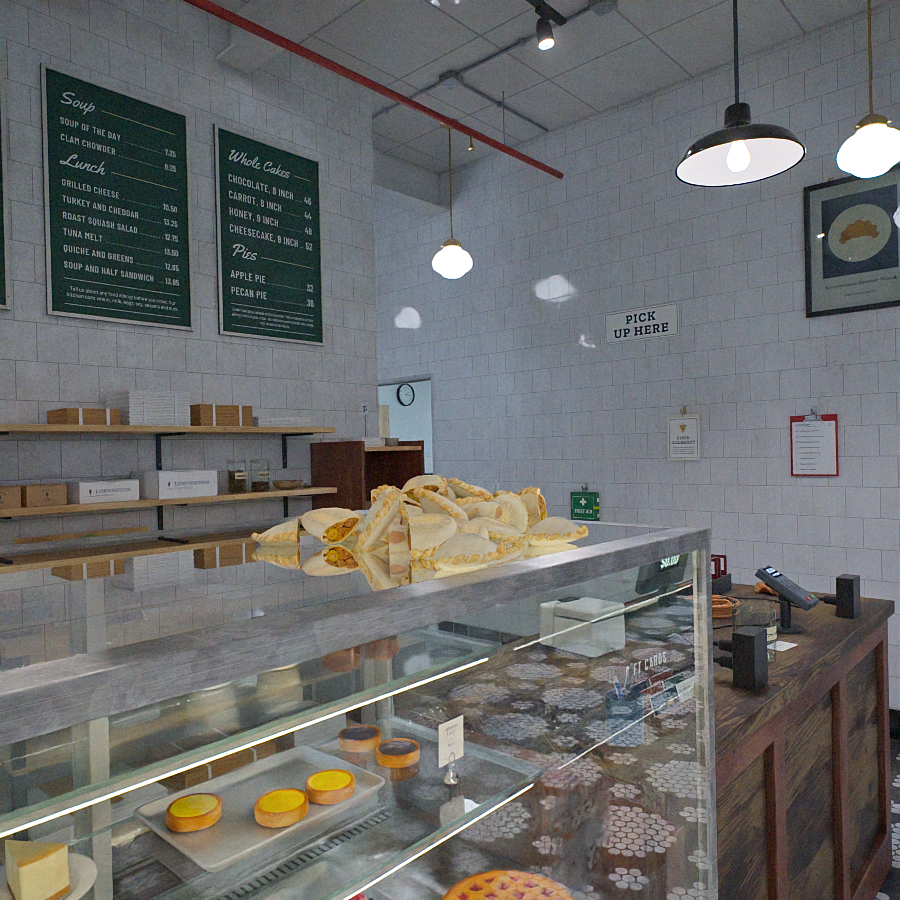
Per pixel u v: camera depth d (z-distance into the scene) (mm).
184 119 3273
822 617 2237
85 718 430
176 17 3264
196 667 483
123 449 3063
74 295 2913
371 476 4083
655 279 4305
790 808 1760
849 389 3610
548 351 4839
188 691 479
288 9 3028
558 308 4778
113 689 443
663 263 4269
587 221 4614
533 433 4937
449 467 5477
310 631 553
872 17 3508
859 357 3576
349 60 3868
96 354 2985
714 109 4043
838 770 2025
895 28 3444
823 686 1899
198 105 3338
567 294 4728
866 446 3564
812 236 3700
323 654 562
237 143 3473
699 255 4119
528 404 4961
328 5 3007
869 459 3556
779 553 3855
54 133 2864
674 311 4224
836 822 2031
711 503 4101
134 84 3118
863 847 2277
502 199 5078
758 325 3904
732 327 4000
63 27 2906
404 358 5787
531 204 4909
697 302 4133
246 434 3504
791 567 3815
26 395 2789
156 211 3170
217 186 3384
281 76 3680
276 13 3060
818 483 3716
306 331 3761
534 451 4934
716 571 2618
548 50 3815
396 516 1038
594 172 4572
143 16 3151
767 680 1637
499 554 785
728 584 2680
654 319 4310
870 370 3545
